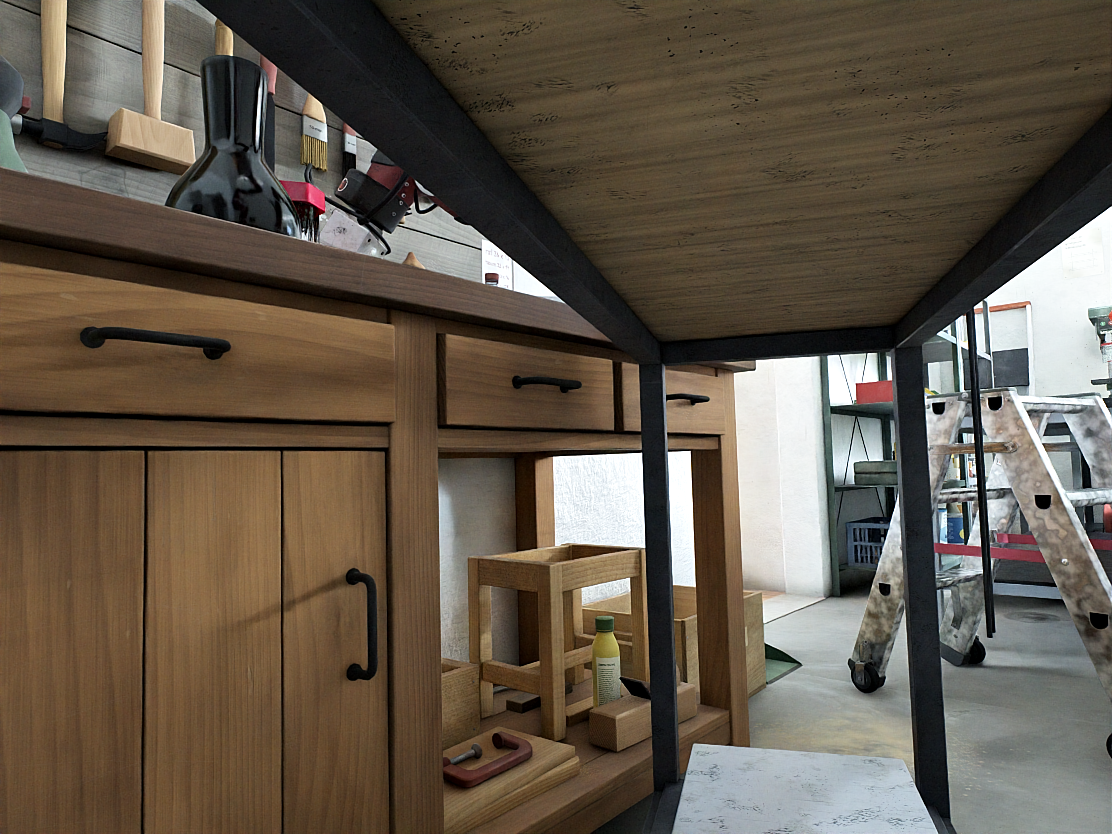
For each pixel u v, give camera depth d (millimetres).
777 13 305
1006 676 2028
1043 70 355
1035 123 412
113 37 1132
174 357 630
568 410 1035
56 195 556
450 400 868
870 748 1548
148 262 629
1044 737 1582
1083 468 4533
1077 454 4087
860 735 1618
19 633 549
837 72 352
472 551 1661
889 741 1579
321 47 263
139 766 605
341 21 263
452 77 347
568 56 332
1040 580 2236
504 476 1755
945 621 2168
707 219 558
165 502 634
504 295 926
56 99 1043
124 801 595
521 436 984
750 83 360
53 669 564
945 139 430
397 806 790
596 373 1092
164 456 636
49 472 570
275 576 706
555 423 1012
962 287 678
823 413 3354
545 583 1256
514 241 492
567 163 449
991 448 1668
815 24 313
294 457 729
